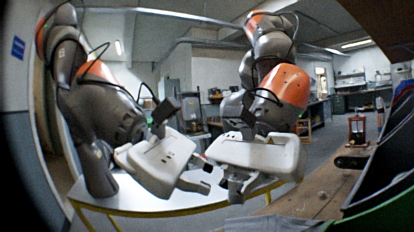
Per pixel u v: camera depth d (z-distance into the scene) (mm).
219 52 3468
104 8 1120
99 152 345
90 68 156
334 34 4594
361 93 6137
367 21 187
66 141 590
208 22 2346
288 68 415
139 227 593
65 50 116
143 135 216
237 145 299
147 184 115
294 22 3543
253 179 221
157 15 1777
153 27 2677
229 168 263
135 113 195
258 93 382
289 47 521
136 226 581
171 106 210
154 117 199
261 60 517
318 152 3078
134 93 4567
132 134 176
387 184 127
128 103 194
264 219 416
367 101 6296
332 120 5624
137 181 113
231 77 3601
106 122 146
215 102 3220
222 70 3461
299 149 235
